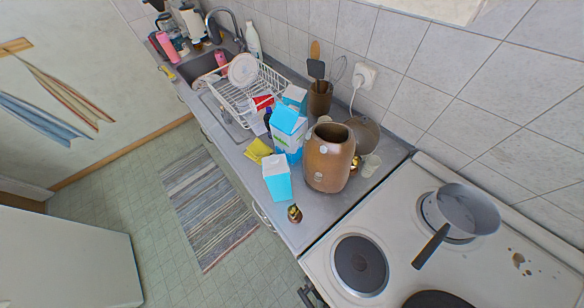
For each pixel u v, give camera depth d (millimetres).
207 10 1594
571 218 459
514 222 535
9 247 808
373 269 521
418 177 664
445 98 532
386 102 694
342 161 489
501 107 448
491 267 502
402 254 541
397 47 557
